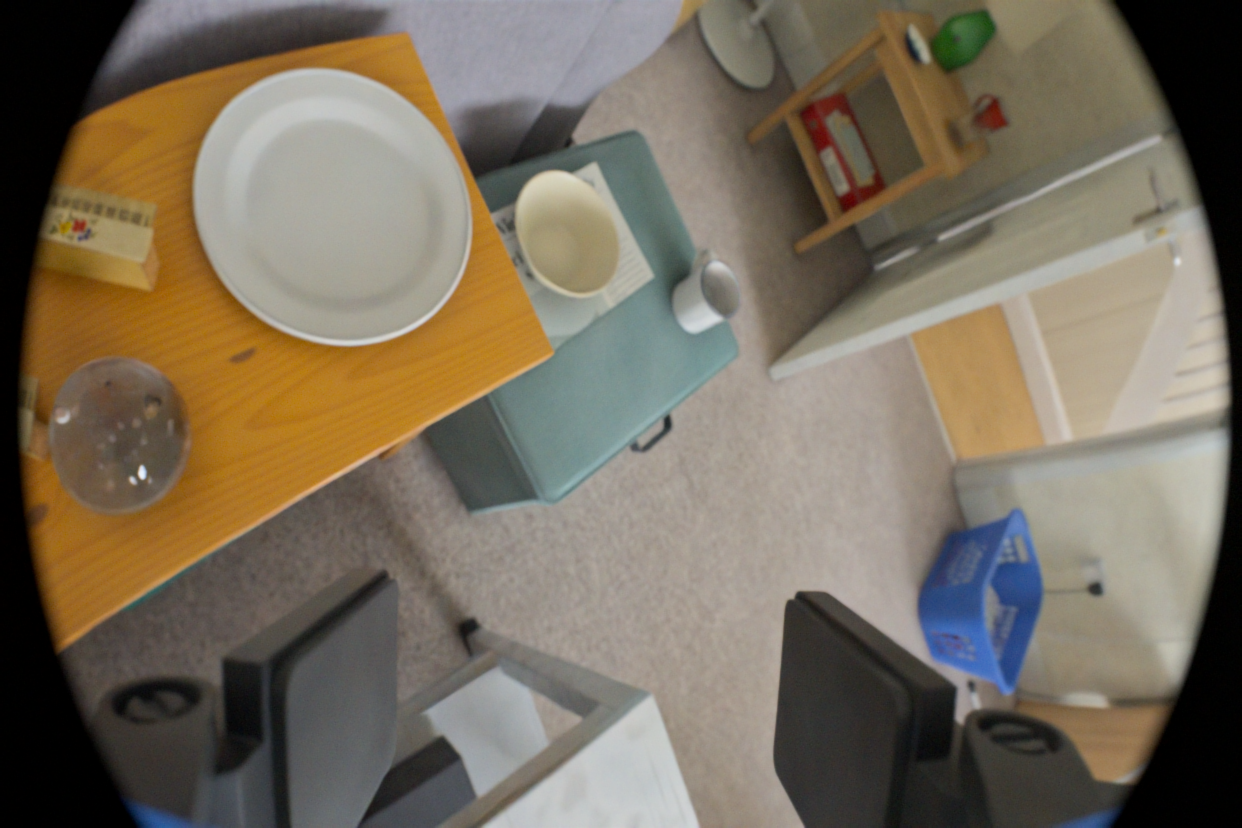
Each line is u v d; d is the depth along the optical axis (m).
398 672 0.919
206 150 0.327
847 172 1.636
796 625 0.090
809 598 0.090
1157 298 2.248
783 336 1.673
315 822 0.059
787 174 1.847
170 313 0.318
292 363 0.357
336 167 0.387
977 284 1.129
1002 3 1.215
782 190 1.811
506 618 1.045
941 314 1.168
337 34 0.439
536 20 0.591
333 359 0.373
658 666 1.218
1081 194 1.271
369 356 0.387
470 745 0.763
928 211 1.841
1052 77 1.399
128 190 0.310
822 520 1.628
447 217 0.423
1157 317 2.285
